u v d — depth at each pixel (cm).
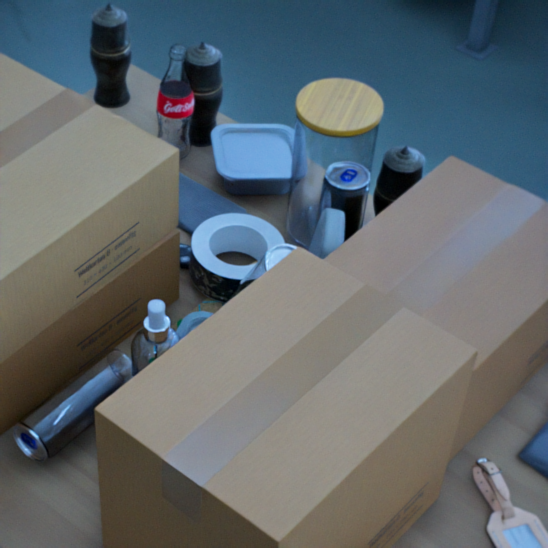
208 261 161.6
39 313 141.9
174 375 122.8
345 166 158.7
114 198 142.2
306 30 338.5
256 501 112.9
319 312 128.8
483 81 323.8
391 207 153.4
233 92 320.0
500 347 138.6
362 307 129.3
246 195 179.0
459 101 318.1
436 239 149.6
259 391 121.5
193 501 116.5
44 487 144.4
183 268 168.7
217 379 122.5
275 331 126.9
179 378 122.6
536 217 152.4
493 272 145.9
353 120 156.7
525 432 150.7
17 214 139.8
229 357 124.5
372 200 167.8
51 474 145.7
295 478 114.6
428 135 308.9
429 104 317.2
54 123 150.7
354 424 119.0
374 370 123.6
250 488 113.8
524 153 304.5
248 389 121.7
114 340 157.8
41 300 140.9
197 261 161.9
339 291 130.9
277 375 122.9
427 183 156.4
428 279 145.0
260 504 112.7
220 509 113.9
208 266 161.0
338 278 132.1
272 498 113.1
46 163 145.8
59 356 150.0
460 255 147.8
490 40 335.9
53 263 139.0
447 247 148.7
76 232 139.6
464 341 138.6
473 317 141.1
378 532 132.5
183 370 123.3
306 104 158.8
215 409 120.0
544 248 148.7
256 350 125.2
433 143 306.9
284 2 347.4
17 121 150.9
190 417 119.3
